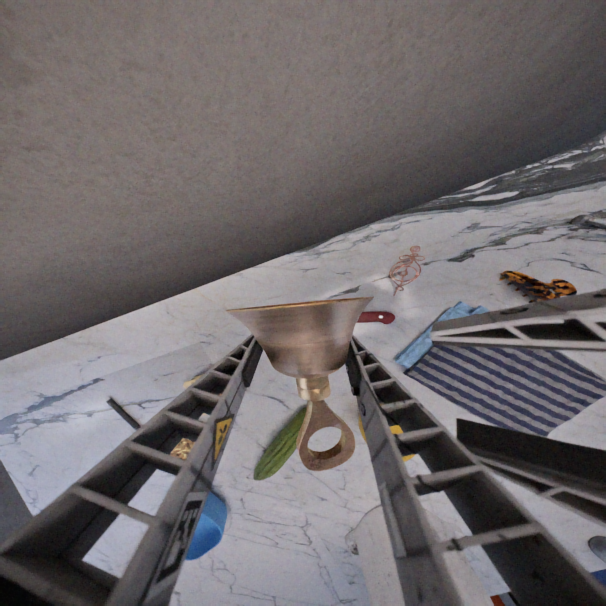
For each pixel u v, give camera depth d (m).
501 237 0.307
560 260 0.302
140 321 0.346
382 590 0.250
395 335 0.319
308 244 0.765
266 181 0.311
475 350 0.280
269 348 0.076
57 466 0.359
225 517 0.312
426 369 0.288
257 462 0.335
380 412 0.057
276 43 0.156
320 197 0.433
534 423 0.276
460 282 0.312
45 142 0.160
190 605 0.344
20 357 0.362
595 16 0.251
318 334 0.068
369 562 0.279
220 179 0.270
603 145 0.297
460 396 0.282
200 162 0.233
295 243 0.687
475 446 0.052
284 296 0.330
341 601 0.327
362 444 0.323
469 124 0.382
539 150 0.756
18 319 0.433
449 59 0.230
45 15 0.108
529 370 0.276
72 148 0.170
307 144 0.270
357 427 0.324
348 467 0.325
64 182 0.195
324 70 0.189
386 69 0.212
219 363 0.078
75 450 0.356
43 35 0.113
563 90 0.397
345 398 0.324
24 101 0.134
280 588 0.334
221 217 0.359
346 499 0.326
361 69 0.201
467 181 0.783
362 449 0.323
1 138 0.147
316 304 0.059
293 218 0.483
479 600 0.233
